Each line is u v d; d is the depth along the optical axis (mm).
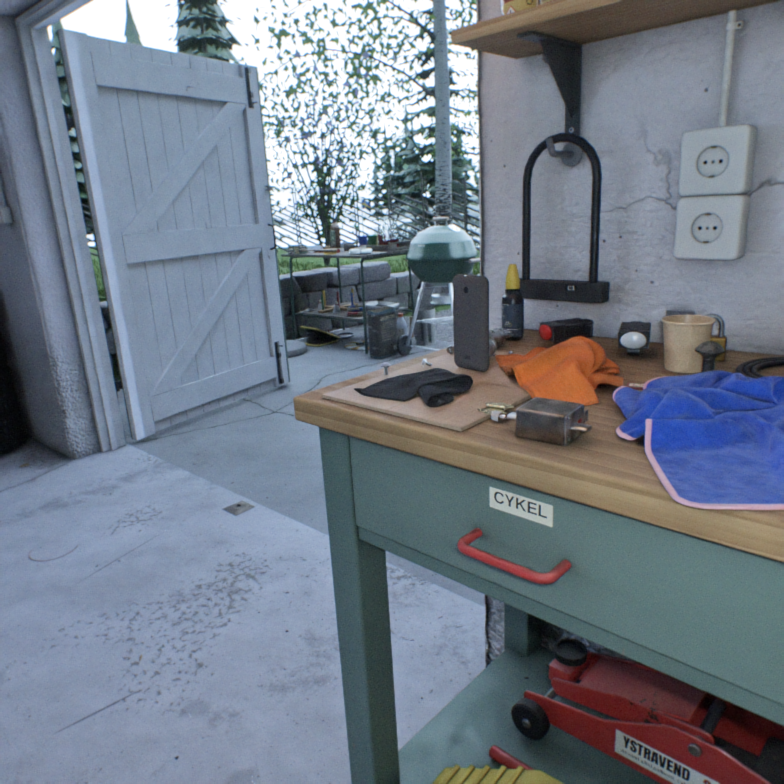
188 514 2360
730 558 489
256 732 1358
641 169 926
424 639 1616
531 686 1156
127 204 2941
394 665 1531
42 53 2576
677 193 901
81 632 1719
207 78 3207
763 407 620
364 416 709
